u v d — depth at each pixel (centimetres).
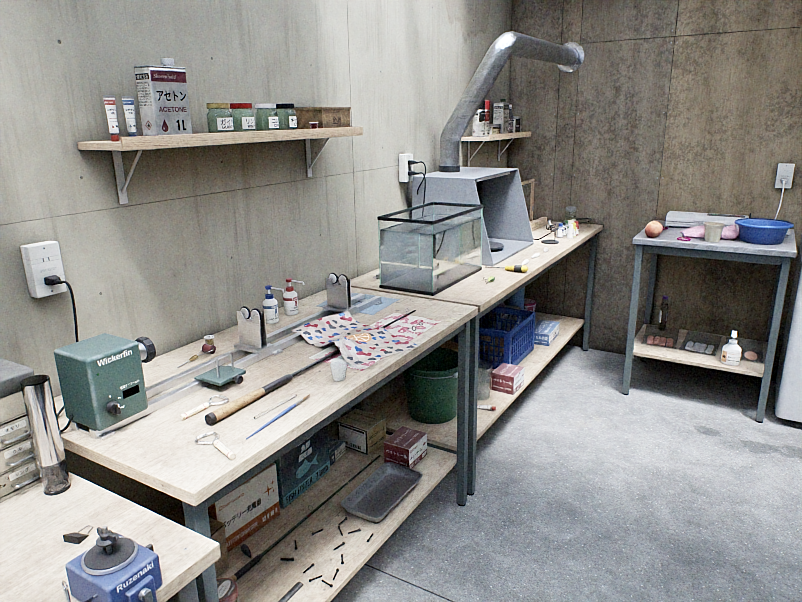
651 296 353.0
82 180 148.1
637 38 328.0
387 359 168.1
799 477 248.1
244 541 186.5
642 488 242.7
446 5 290.2
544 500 236.3
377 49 246.5
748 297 332.2
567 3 341.6
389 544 213.6
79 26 142.5
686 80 321.1
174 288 175.9
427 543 213.7
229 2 179.1
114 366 128.2
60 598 94.0
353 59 233.8
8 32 129.7
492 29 338.2
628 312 367.9
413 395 253.5
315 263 230.6
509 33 267.0
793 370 279.1
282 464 198.0
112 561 91.5
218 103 166.7
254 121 180.0
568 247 303.2
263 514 192.1
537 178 375.8
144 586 91.2
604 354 377.1
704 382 336.0
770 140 308.7
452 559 205.9
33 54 134.6
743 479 247.4
